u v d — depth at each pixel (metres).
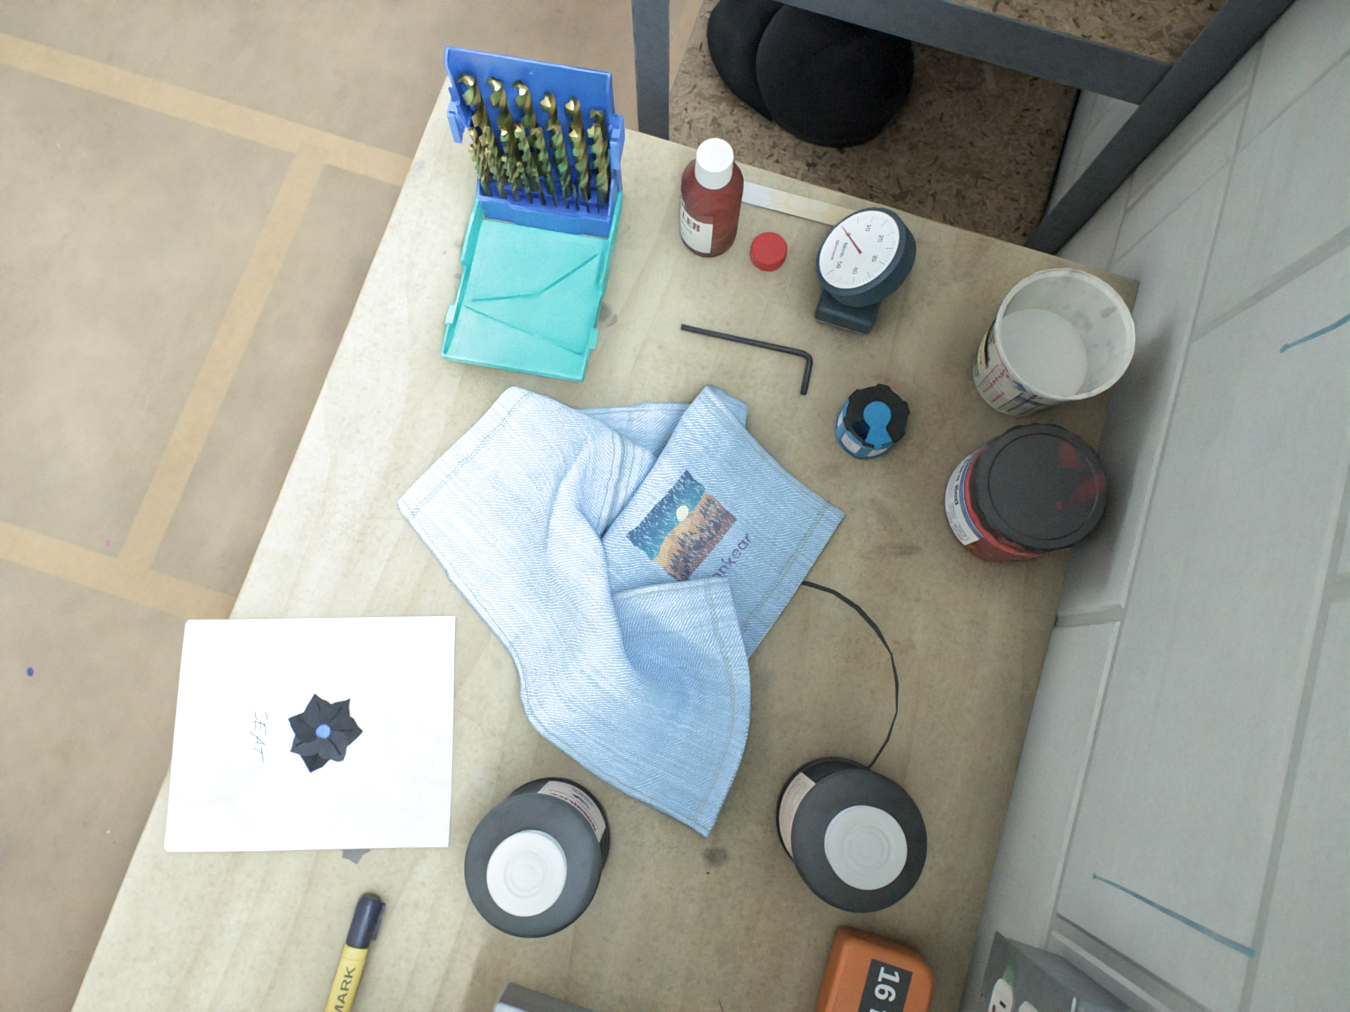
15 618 1.645
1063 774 0.663
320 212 1.779
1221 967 0.440
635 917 0.723
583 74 0.661
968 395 0.797
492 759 0.742
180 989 0.712
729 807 0.738
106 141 1.799
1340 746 0.409
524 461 0.771
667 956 0.719
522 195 0.797
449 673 0.752
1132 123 0.860
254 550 1.669
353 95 1.820
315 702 0.747
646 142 0.833
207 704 0.746
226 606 1.651
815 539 0.771
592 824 0.663
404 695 0.749
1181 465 0.634
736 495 0.757
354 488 0.778
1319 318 0.528
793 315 0.807
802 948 0.721
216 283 1.753
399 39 1.842
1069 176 1.165
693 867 0.730
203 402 1.713
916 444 0.789
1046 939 0.618
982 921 0.721
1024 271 0.816
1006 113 1.236
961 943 0.723
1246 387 0.583
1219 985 0.437
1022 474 0.696
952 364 0.801
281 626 0.757
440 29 1.846
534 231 0.815
